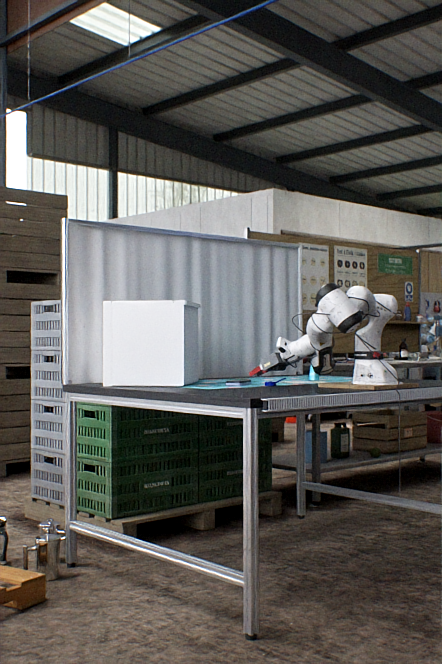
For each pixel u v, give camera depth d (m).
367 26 12.845
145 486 4.354
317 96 15.923
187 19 13.022
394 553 4.023
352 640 2.855
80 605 3.240
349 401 3.149
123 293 4.062
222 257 4.501
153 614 3.131
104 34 13.819
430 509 4.132
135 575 3.654
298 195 11.088
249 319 4.630
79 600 3.302
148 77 15.571
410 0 11.933
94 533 3.629
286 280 4.834
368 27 12.876
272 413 2.929
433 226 13.350
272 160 20.120
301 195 11.130
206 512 4.531
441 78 14.360
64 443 4.534
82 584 3.520
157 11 12.893
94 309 3.957
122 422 4.256
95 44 14.246
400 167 19.902
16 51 14.791
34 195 6.541
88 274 3.936
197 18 12.901
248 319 4.627
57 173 15.884
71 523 3.763
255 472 2.871
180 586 3.488
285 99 16.202
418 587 3.468
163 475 4.440
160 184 17.637
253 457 2.876
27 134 15.445
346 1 12.098
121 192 16.927
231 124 17.915
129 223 13.068
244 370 4.614
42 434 4.708
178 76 15.417
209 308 4.440
